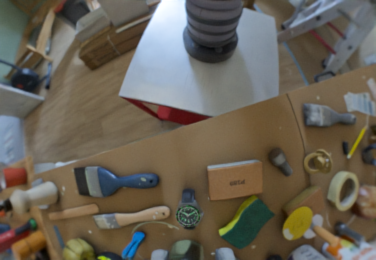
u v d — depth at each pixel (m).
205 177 0.240
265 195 0.217
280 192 0.212
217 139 0.245
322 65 0.864
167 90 0.426
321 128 0.209
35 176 0.312
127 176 0.248
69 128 1.195
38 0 1.294
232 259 0.059
